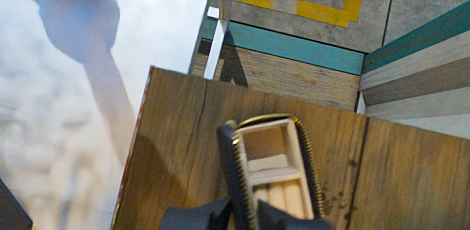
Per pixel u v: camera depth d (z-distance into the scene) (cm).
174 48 37.6
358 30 121.4
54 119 36.2
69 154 36.0
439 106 77.6
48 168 35.8
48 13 36.9
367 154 26.0
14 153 35.7
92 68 36.9
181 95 25.3
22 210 35.0
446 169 26.3
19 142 35.8
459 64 70.7
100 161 36.2
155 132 25.0
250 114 25.6
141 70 37.2
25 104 36.1
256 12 119.2
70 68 36.7
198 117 25.3
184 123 25.2
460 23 72.7
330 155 25.8
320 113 26.0
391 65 99.3
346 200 25.6
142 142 24.9
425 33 85.3
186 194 24.8
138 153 24.8
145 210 24.5
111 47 37.2
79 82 36.7
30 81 36.3
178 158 25.0
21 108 36.0
